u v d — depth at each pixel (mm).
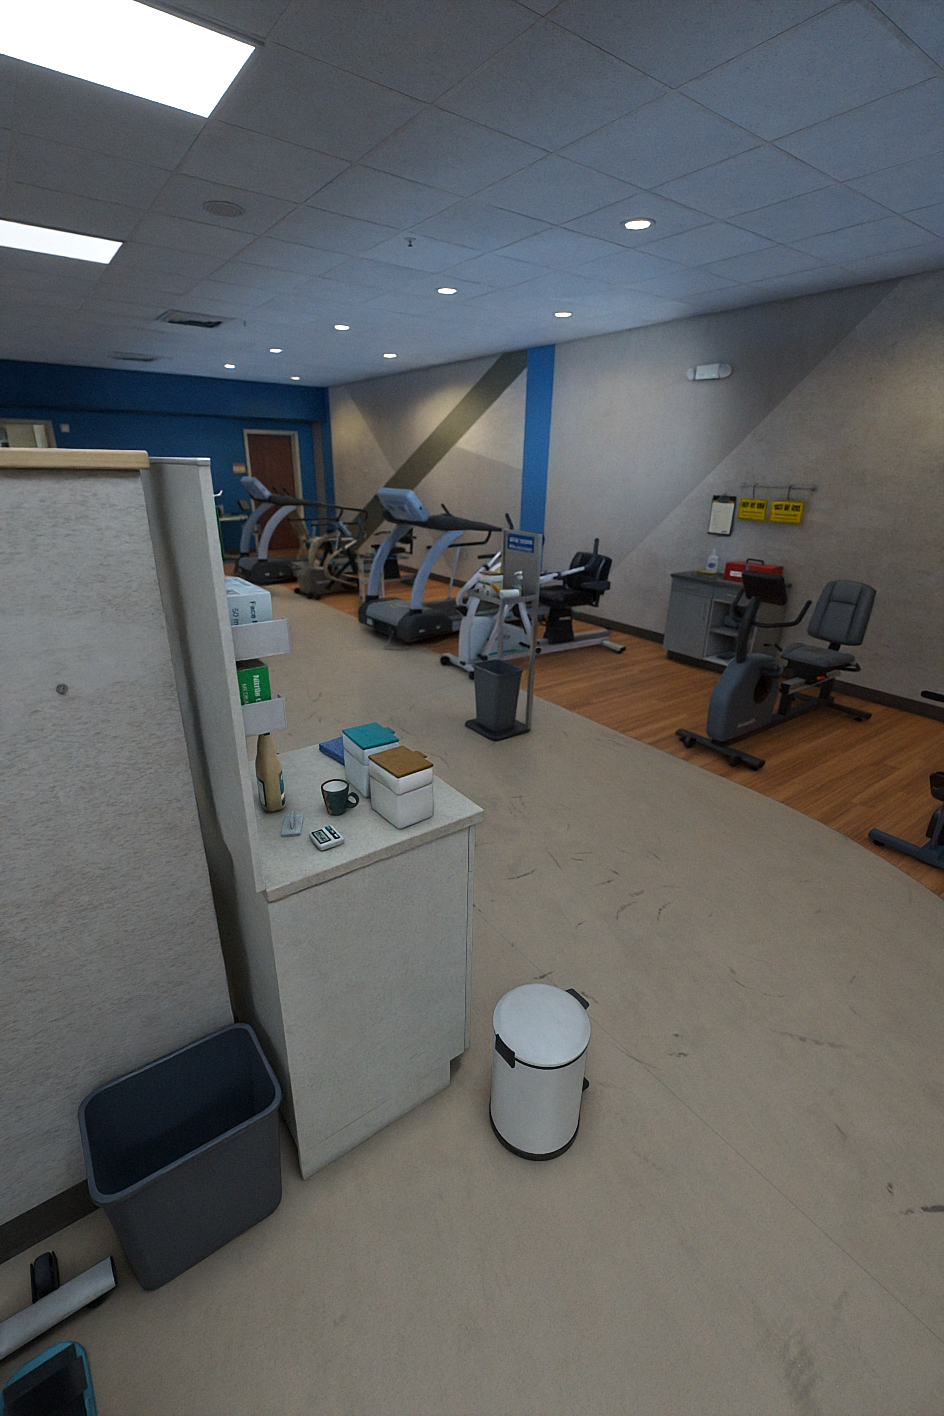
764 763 3716
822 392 4697
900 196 2950
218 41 1929
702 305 5009
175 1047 1498
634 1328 1309
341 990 1434
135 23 1855
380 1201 1525
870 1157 1643
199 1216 1343
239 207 3209
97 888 1267
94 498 1057
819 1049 1946
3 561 1011
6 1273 1378
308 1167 1560
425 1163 1609
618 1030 1999
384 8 1787
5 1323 1252
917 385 4222
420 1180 1571
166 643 1198
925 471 4286
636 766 3755
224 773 1221
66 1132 1398
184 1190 1287
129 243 3802
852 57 1962
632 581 6508
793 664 4316
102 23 1858
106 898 1285
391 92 2191
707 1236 1468
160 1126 1492
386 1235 1458
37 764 1133
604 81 2108
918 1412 1200
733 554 5543
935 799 3442
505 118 2346
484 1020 2025
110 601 1119
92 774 1193
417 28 1867
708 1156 1638
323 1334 1291
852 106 2226
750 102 2214
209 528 957
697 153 2581
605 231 3462
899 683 4690
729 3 1743
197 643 1172
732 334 5146
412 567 9993
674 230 3428
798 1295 1366
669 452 5843
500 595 3762
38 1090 1329
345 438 10896
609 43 1918
